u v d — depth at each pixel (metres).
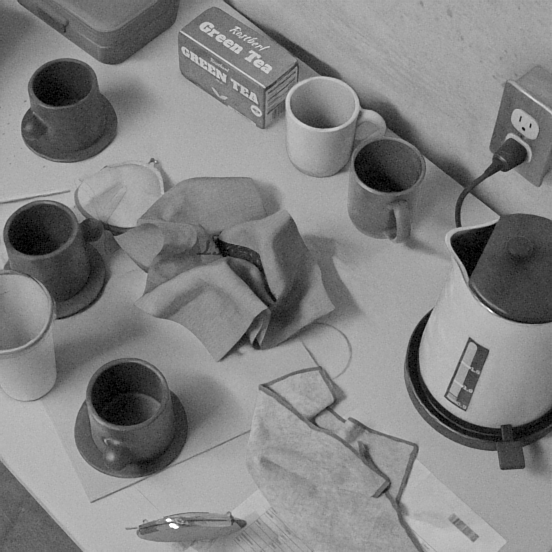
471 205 1.392
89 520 1.184
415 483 1.210
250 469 1.197
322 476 1.190
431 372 1.209
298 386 1.250
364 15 1.363
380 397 1.261
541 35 1.156
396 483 1.207
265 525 1.185
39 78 1.387
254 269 1.270
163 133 1.440
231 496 1.201
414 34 1.314
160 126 1.445
